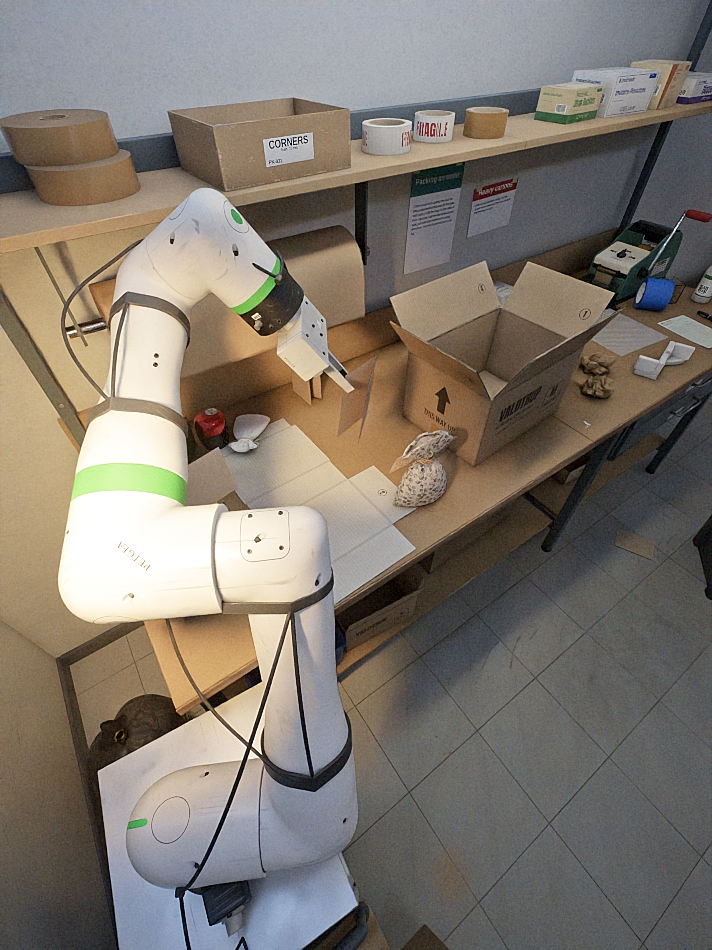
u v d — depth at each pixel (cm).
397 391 138.3
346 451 119.7
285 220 112.3
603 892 123.0
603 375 143.5
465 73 116.0
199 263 57.6
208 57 84.7
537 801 137.1
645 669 164.1
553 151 150.7
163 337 58.6
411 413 125.8
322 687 52.2
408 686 160.6
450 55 110.9
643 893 122.7
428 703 156.6
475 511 105.2
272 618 47.5
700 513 214.2
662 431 255.6
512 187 149.6
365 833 132.1
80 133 67.5
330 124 78.5
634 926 118.4
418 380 116.4
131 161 73.5
